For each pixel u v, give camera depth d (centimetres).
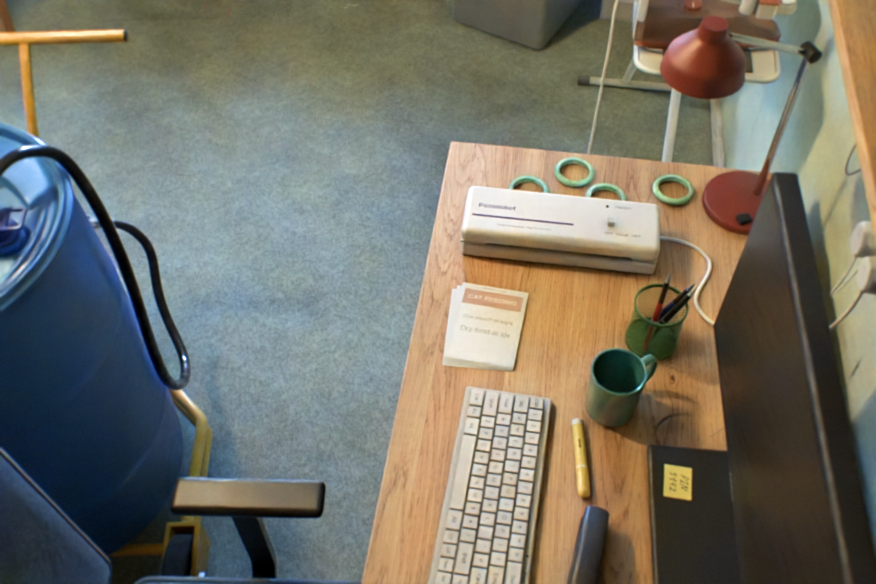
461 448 133.6
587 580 117.5
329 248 256.2
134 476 178.8
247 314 242.1
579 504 130.3
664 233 162.1
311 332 238.5
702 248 159.9
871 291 128.8
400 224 261.7
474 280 155.6
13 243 137.7
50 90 298.9
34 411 147.1
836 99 169.2
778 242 107.1
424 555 125.8
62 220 141.3
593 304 152.4
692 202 166.7
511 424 136.9
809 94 187.2
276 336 237.7
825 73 177.8
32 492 119.2
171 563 181.6
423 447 136.1
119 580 197.8
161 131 286.3
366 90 298.1
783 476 99.3
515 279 155.7
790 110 148.6
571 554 125.8
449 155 174.5
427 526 128.4
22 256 136.9
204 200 267.9
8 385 140.4
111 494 174.5
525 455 133.1
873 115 93.4
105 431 164.2
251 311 242.7
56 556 124.2
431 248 160.1
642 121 288.4
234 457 216.1
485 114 290.6
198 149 281.2
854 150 156.4
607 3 316.1
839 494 85.3
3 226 135.0
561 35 315.7
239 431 220.4
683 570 122.9
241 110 292.3
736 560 123.7
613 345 147.3
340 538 203.7
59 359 146.0
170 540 186.8
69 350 147.4
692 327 149.4
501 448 133.7
